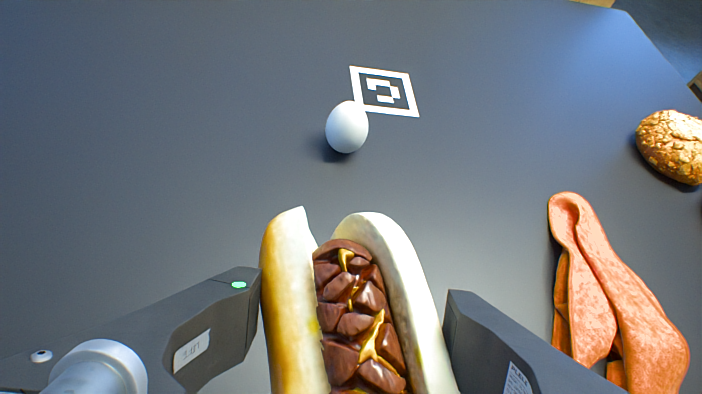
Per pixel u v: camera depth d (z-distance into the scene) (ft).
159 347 0.344
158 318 0.388
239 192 1.343
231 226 1.269
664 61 2.616
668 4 10.167
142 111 1.430
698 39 9.406
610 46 2.553
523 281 1.416
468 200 1.563
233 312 0.457
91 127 1.345
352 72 1.817
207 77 1.593
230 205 1.309
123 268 1.124
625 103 2.222
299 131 1.552
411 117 1.746
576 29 2.570
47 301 1.035
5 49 1.437
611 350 1.335
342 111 1.409
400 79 1.870
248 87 1.615
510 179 1.681
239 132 1.481
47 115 1.331
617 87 2.296
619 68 2.423
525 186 1.679
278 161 1.450
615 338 1.302
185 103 1.495
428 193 1.534
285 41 1.826
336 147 1.475
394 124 1.697
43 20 1.553
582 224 1.588
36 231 1.123
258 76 1.663
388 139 1.641
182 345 0.389
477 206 1.557
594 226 1.629
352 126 1.414
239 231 1.267
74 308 1.041
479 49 2.172
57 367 0.263
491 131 1.822
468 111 1.861
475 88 1.971
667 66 2.588
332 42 1.903
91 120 1.360
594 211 1.695
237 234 1.259
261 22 1.860
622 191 1.808
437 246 1.412
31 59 1.439
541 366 0.383
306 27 1.919
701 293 1.584
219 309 0.439
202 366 0.428
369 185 1.488
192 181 1.324
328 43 1.892
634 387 1.207
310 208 1.374
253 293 0.493
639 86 2.362
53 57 1.467
